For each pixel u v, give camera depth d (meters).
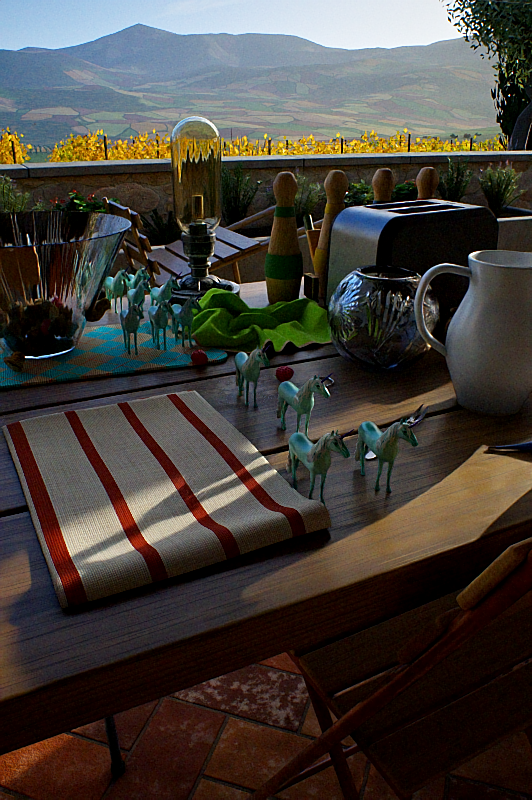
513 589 0.432
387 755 0.694
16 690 0.406
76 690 0.419
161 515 0.572
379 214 0.997
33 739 0.418
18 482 0.629
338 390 0.838
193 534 0.533
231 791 1.150
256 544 0.532
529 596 0.567
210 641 0.456
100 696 0.430
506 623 0.875
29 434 0.705
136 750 1.222
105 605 0.478
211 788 1.155
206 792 1.148
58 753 1.213
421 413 0.779
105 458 0.662
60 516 0.569
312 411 0.781
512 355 0.721
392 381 0.867
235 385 0.849
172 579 0.505
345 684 0.784
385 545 0.546
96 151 21.429
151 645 0.443
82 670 0.422
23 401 0.798
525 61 12.688
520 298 0.713
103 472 0.637
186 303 0.929
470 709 0.749
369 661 0.814
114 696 0.435
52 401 0.799
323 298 1.221
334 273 1.063
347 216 1.031
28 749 1.218
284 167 4.367
